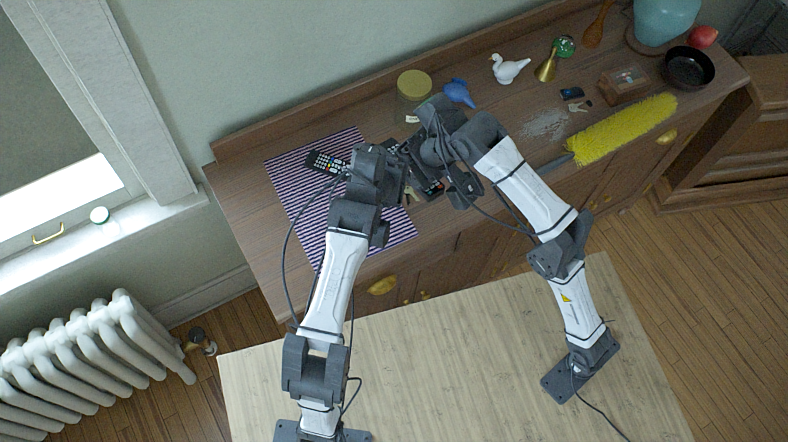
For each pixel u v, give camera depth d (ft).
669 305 7.617
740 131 6.694
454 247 5.295
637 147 5.555
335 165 4.871
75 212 4.951
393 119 5.196
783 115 6.662
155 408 6.878
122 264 5.743
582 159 4.948
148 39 3.748
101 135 4.394
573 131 5.192
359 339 4.244
